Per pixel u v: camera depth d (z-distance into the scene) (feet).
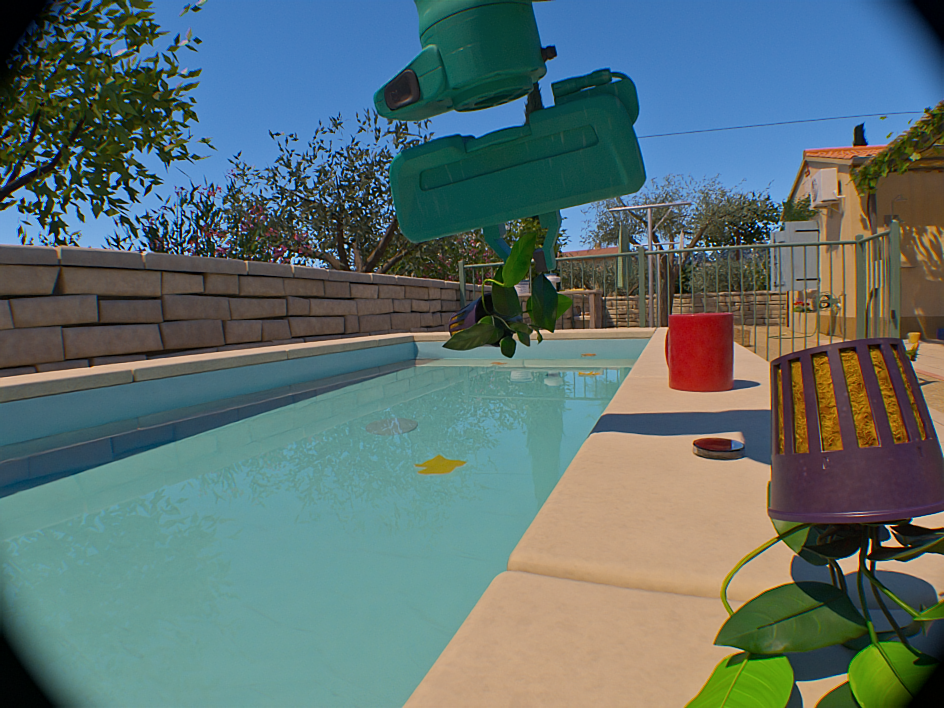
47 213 9.522
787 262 29.162
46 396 3.347
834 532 0.413
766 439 1.223
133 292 6.254
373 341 7.519
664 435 1.321
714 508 0.826
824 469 0.369
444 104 1.236
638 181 1.111
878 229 22.353
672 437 1.297
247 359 5.262
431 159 1.219
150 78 10.149
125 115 9.727
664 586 0.621
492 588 0.622
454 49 1.042
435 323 14.696
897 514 0.325
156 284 6.568
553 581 0.626
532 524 0.815
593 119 1.088
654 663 0.458
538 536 0.760
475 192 1.232
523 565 0.697
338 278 10.357
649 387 2.112
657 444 1.238
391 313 12.444
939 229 21.175
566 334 7.619
